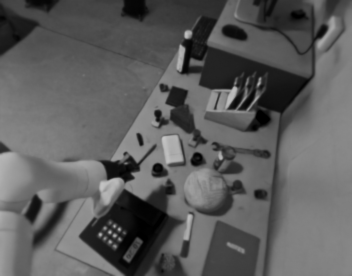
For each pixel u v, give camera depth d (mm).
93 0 3058
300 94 884
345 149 504
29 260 219
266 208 752
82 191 382
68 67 2280
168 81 1037
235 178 800
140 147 822
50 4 2873
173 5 3258
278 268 594
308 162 639
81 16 2811
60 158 1720
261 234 702
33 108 1946
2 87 2031
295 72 827
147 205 617
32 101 1986
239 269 629
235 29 847
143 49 2598
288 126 886
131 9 2798
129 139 835
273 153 883
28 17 2662
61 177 332
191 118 930
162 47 2665
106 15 2894
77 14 2824
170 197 731
